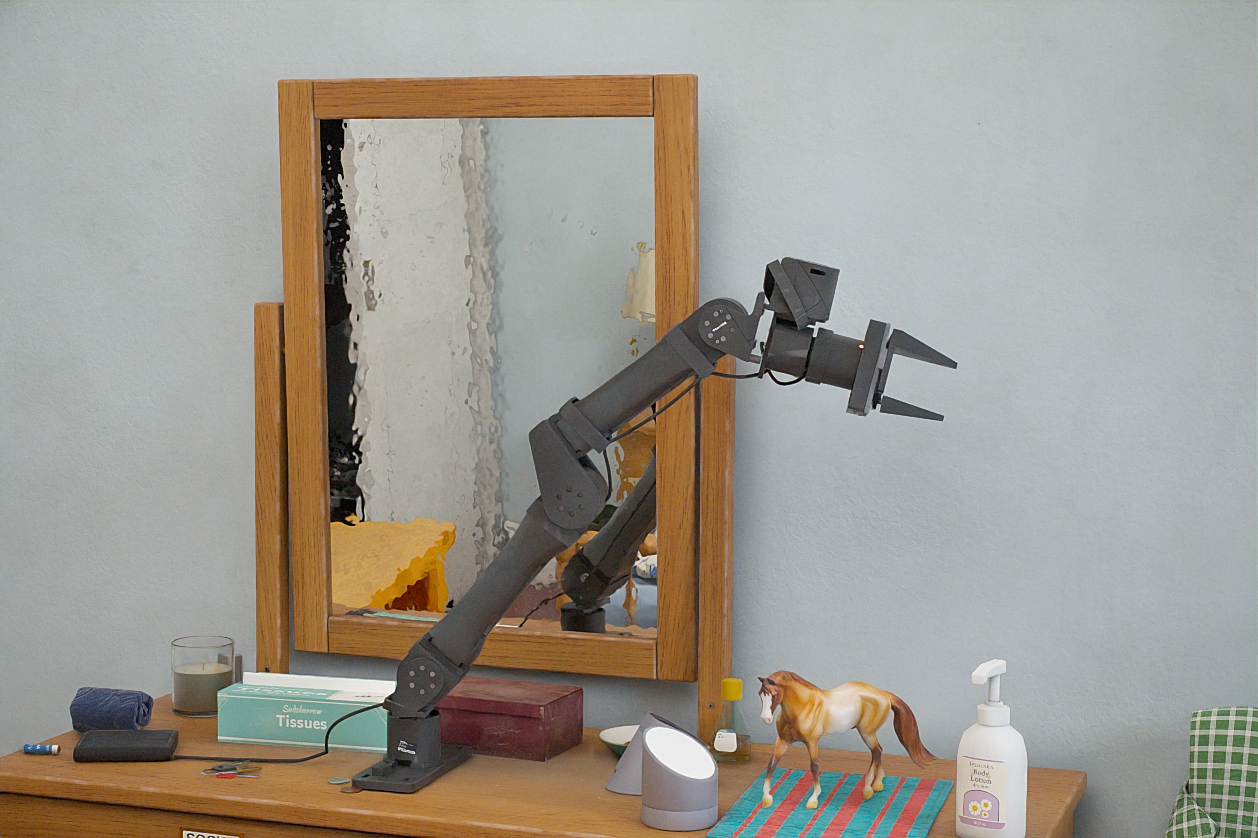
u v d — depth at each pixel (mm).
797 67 2653
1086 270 2561
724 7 2676
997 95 2578
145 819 2492
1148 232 2535
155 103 2940
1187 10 2500
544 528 2476
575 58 2743
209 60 2908
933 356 2451
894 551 2663
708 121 2694
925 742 2670
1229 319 2513
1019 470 2606
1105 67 2535
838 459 2676
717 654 2679
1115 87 2533
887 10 2612
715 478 2662
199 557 2975
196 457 2964
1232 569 2535
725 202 2695
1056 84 2555
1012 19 2565
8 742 3099
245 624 2960
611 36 2725
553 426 2467
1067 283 2569
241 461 2942
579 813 2383
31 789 2523
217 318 2936
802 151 2659
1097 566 2585
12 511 3066
